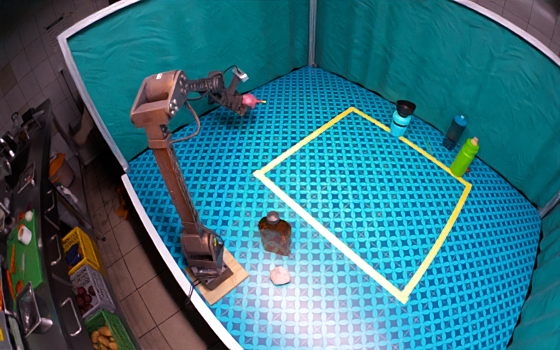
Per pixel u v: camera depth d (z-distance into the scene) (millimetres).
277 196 915
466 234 785
